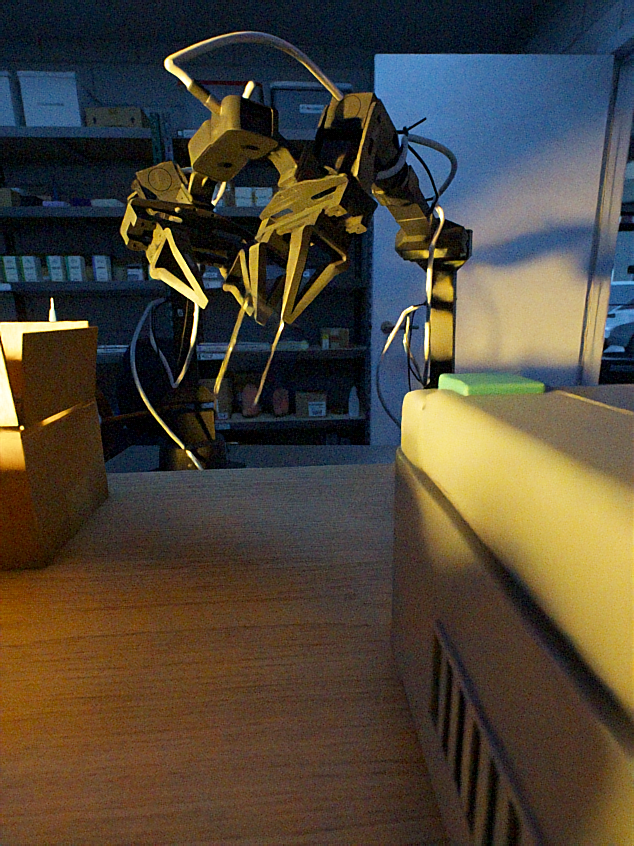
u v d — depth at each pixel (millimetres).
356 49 2500
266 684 255
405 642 232
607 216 1865
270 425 2497
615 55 1711
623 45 1661
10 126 2085
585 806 87
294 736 224
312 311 2811
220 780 203
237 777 204
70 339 410
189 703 243
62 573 367
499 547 121
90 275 2476
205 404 2498
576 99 1727
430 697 180
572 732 91
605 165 1828
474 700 138
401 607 239
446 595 165
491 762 126
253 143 383
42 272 2457
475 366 1953
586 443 111
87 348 451
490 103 1720
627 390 177
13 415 343
